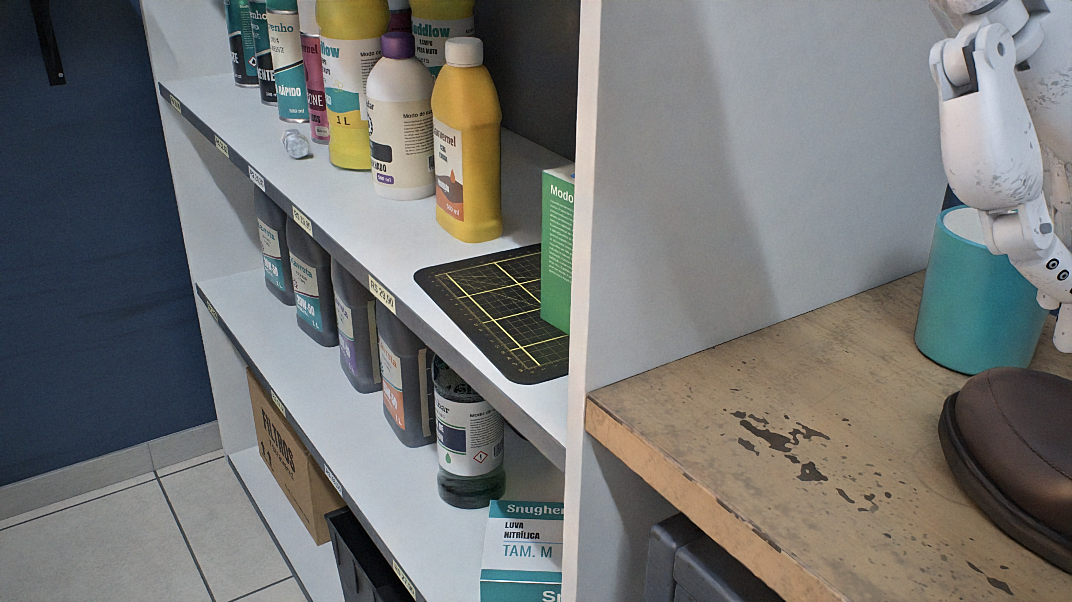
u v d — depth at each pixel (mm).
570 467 612
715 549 552
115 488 1830
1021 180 253
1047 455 447
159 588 1597
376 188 1015
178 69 1436
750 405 560
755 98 550
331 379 1330
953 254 569
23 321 1622
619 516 645
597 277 538
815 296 669
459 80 848
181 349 1810
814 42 559
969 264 562
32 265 1593
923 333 609
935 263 588
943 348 595
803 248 637
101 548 1681
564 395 675
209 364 1671
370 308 1243
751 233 599
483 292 813
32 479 1744
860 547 453
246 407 1751
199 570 1639
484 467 1059
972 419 487
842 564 442
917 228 708
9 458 1707
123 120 1579
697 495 498
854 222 659
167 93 1389
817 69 570
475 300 799
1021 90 280
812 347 623
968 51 251
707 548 553
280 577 1624
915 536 460
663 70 501
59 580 1610
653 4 479
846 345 626
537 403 665
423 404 1167
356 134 1065
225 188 1555
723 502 482
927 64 631
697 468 506
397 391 1161
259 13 1258
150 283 1721
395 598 1449
